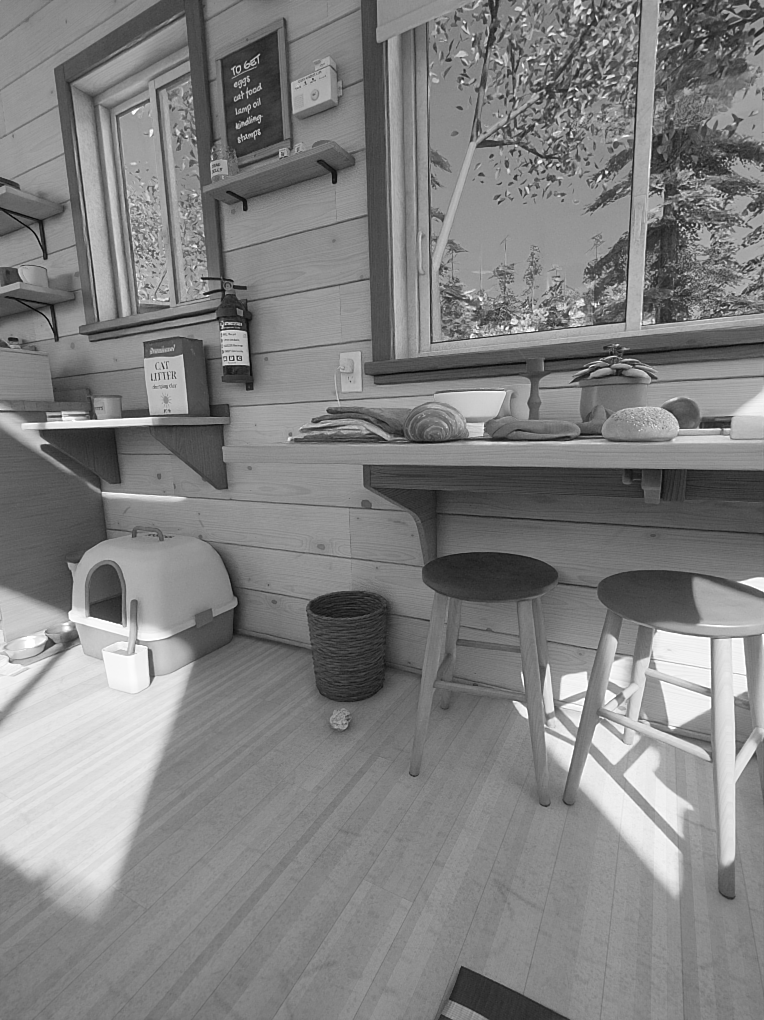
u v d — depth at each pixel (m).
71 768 1.180
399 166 1.381
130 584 1.585
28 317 2.241
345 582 1.643
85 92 1.911
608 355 1.027
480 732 1.270
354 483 1.562
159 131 1.832
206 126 1.584
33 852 0.946
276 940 0.771
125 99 1.913
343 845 0.941
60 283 2.093
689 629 0.814
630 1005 0.672
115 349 1.996
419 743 1.108
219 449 1.778
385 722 1.325
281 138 1.475
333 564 1.654
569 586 1.299
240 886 0.863
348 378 1.502
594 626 1.286
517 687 1.415
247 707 1.415
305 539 1.693
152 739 1.281
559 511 1.280
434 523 1.434
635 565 1.216
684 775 1.097
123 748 1.248
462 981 0.700
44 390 1.968
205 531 1.921
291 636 1.798
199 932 0.787
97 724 1.354
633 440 0.538
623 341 1.114
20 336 2.295
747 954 0.731
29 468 1.937
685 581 1.007
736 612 0.839
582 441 0.583
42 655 1.781
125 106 1.925
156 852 0.938
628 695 1.104
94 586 1.844
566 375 1.219
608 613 0.955
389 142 1.332
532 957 0.736
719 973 0.707
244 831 0.981
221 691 1.505
